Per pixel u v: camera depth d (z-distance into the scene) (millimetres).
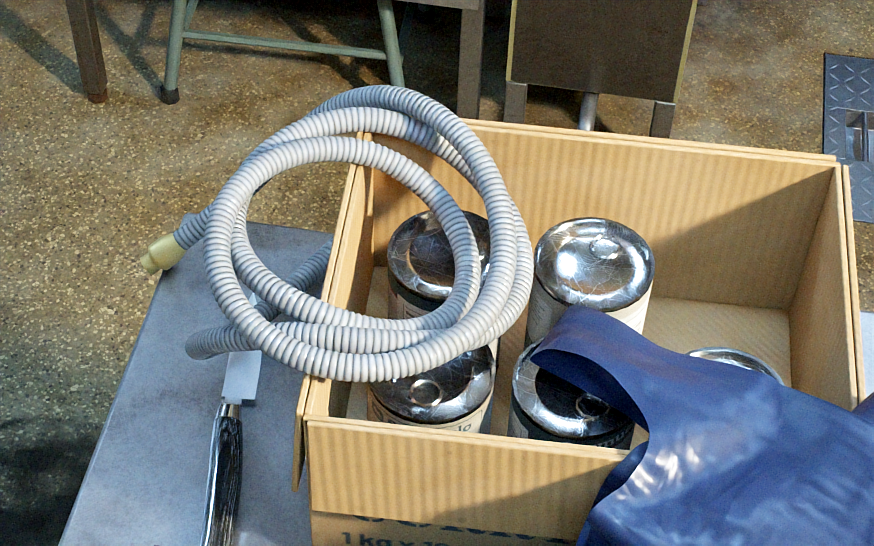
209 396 1028
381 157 952
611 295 948
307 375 854
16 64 2379
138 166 2244
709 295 1080
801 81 2398
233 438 986
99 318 2060
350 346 852
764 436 821
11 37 2419
